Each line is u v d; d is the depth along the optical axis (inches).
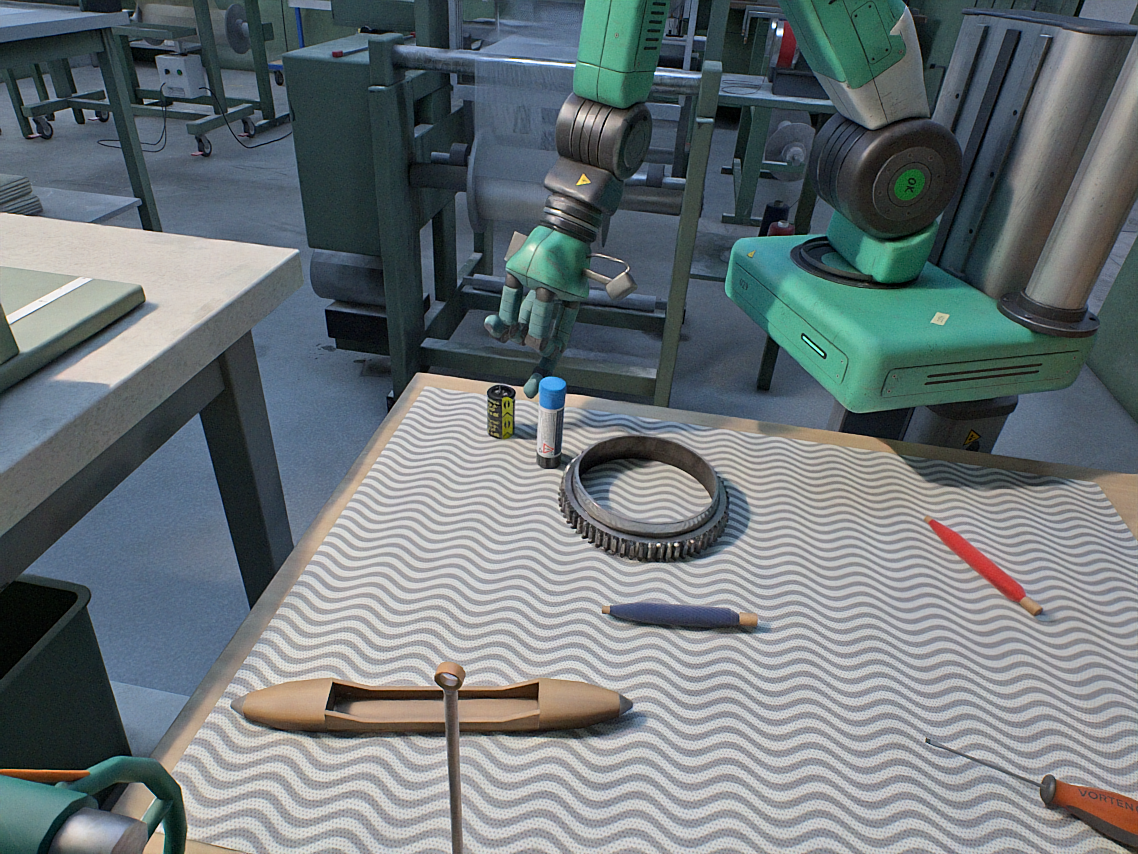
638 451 29.71
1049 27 26.98
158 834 16.97
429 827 17.39
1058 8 118.93
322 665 20.96
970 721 20.65
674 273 67.84
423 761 18.74
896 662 22.21
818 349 28.69
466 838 17.23
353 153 70.25
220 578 61.75
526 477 28.63
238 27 179.74
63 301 23.50
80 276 26.94
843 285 30.25
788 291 30.52
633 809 18.03
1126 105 24.10
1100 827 17.83
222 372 29.48
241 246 30.19
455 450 29.83
